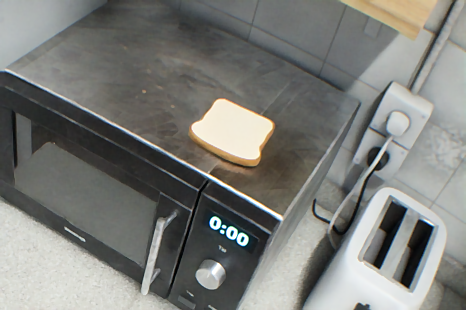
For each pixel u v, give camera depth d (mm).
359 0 643
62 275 1051
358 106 928
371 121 950
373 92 951
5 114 927
